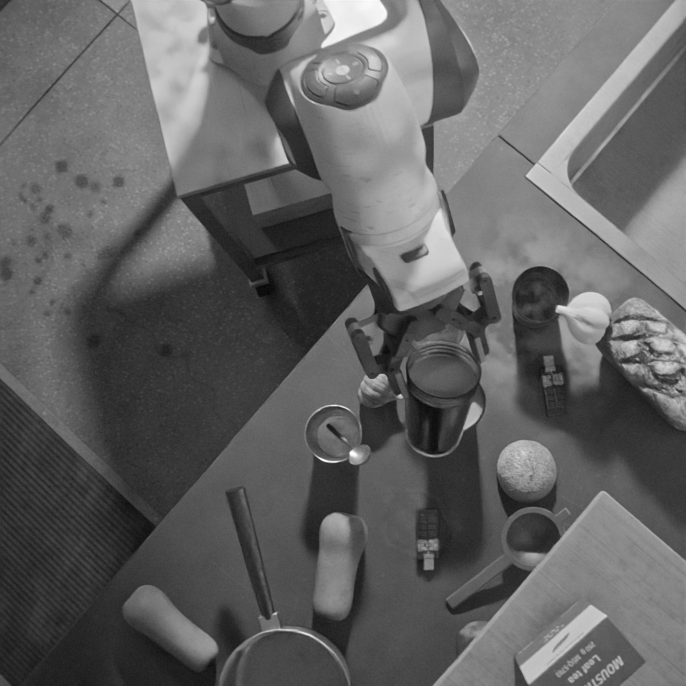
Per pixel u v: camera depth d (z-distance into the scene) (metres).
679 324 1.347
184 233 2.290
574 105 1.394
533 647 0.850
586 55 1.402
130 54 2.354
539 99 1.399
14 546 2.236
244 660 1.336
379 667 1.325
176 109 1.537
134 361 2.264
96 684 1.353
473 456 1.349
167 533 1.370
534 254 1.374
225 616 1.350
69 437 2.253
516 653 0.882
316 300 2.247
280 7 1.339
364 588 1.340
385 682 1.322
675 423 1.261
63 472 2.246
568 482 1.334
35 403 2.269
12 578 2.226
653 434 1.332
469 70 0.897
